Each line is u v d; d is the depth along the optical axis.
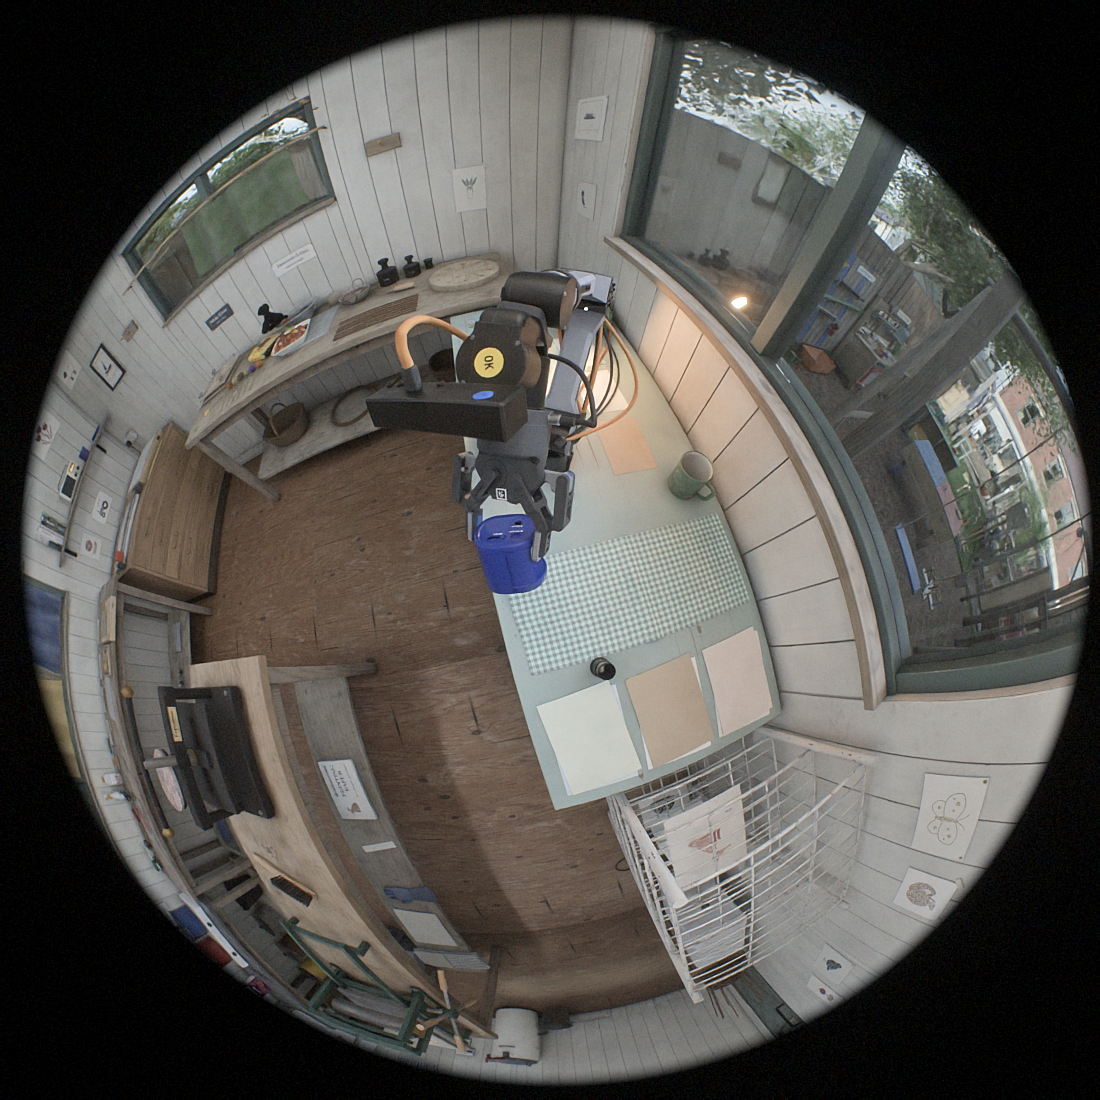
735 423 0.557
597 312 0.403
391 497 1.486
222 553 1.327
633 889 0.909
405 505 1.475
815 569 0.435
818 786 0.387
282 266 0.587
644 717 0.534
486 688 1.243
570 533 0.640
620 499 0.668
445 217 0.762
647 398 0.766
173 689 0.284
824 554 0.408
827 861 0.263
